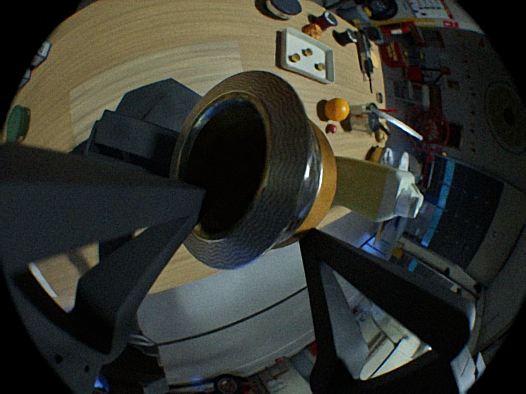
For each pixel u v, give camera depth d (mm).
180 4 103
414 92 2761
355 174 353
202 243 61
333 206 529
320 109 362
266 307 2160
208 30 170
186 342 1643
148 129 105
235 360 2791
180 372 2016
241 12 170
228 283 1578
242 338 2302
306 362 5521
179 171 78
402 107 2393
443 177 3636
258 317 2187
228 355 2450
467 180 2584
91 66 79
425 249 4790
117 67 115
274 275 1909
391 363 3640
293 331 3469
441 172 3676
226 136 98
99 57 81
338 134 424
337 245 51
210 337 1845
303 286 2443
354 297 5755
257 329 2382
